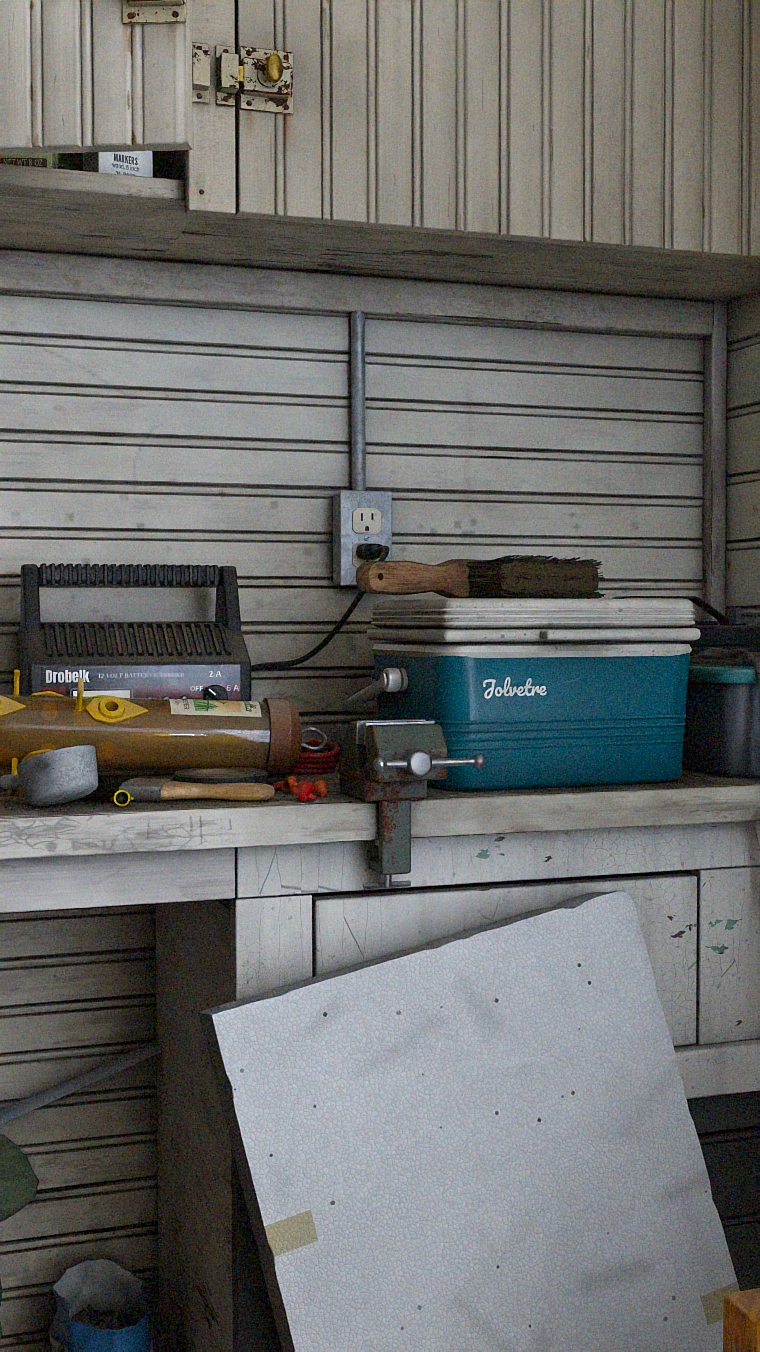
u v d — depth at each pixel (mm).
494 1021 1311
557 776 1415
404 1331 1243
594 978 1348
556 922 1345
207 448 1702
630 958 1363
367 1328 1234
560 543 1846
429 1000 1295
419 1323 1248
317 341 1737
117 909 1686
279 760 1432
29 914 1656
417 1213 1262
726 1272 1345
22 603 1566
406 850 1320
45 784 1252
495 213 1501
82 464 1657
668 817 1417
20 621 1600
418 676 1425
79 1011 1678
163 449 1685
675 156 1563
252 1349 1343
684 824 1464
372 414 1762
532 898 1415
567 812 1383
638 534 1879
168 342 1687
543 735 1406
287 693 1741
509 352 1814
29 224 1509
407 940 1376
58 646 1519
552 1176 1306
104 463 1664
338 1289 1231
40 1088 1666
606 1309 1303
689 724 1561
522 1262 1285
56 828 1235
